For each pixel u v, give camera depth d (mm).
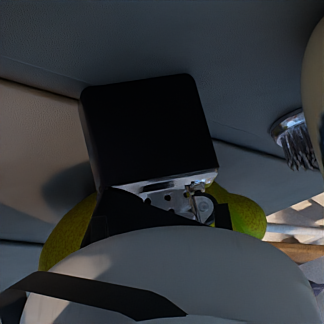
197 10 266
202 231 228
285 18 285
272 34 294
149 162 291
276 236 2170
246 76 320
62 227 374
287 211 2161
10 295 233
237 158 402
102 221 258
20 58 266
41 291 211
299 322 210
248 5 271
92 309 207
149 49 282
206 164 294
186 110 299
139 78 299
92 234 253
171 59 292
